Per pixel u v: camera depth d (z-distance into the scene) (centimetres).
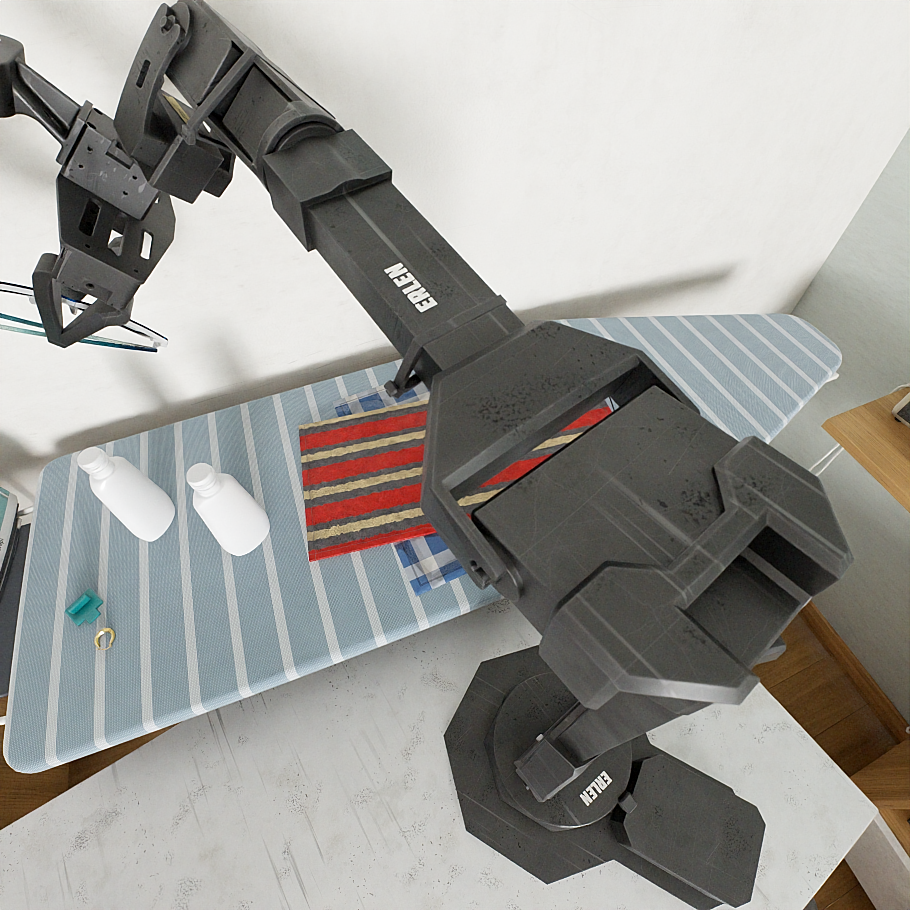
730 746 47.4
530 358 16.7
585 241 71.1
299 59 42.1
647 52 52.5
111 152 25.3
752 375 66.3
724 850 38.2
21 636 46.1
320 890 41.2
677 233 76.6
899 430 80.0
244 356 64.7
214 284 55.5
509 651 53.6
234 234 52.0
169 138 23.9
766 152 70.0
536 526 14.1
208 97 20.6
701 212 74.9
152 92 22.5
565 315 82.1
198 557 51.2
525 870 41.2
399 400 64.3
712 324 73.0
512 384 16.2
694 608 13.8
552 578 13.0
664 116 59.6
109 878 41.4
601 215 68.4
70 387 58.3
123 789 45.8
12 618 48.8
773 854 41.9
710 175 69.7
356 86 45.4
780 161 72.3
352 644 45.7
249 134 21.3
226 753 47.8
